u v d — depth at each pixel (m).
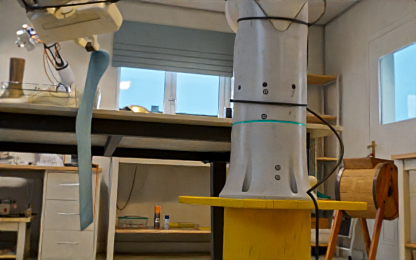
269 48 0.764
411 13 3.856
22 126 1.169
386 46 4.162
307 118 4.866
